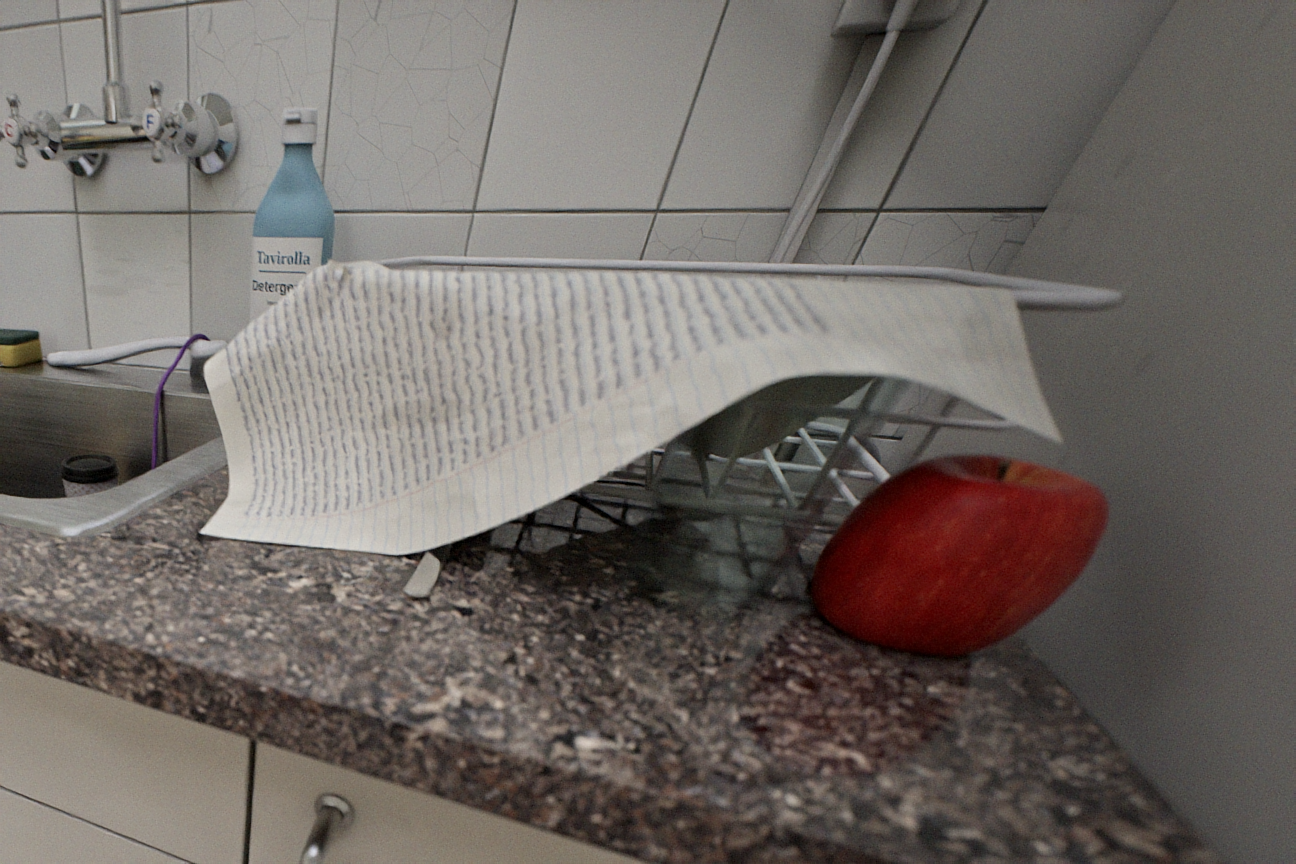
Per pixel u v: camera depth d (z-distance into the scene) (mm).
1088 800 207
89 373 780
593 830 227
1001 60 440
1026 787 211
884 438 566
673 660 272
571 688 256
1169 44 373
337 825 323
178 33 631
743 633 291
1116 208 370
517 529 390
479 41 544
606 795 217
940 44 447
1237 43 324
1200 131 329
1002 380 245
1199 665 243
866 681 260
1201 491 265
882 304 266
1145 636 268
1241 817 214
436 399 346
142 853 436
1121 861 187
